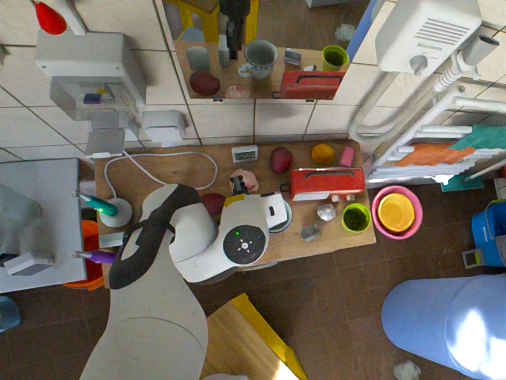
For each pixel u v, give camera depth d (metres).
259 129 0.832
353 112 0.906
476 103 0.832
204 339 0.314
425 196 2.187
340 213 1.036
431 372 1.977
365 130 1.063
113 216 0.619
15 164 0.532
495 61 0.799
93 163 0.681
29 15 0.274
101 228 0.618
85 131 0.546
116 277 0.273
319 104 0.804
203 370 0.684
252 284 1.467
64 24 0.267
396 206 2.039
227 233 0.442
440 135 1.024
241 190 0.622
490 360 1.118
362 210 1.021
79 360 0.952
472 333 1.146
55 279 0.562
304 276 1.637
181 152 0.763
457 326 1.204
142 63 0.441
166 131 0.599
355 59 0.651
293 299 1.579
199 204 0.451
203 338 0.312
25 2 0.258
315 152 0.988
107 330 0.239
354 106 0.871
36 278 0.536
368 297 1.834
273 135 0.899
